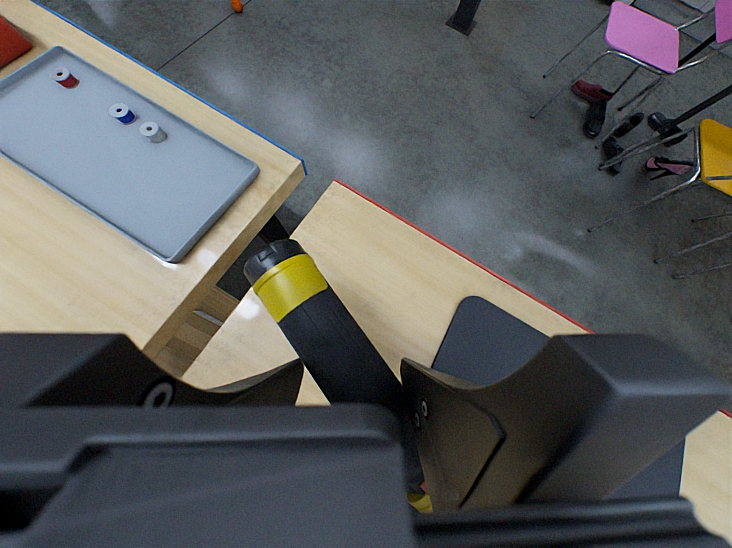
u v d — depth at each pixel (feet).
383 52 5.129
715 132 3.415
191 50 4.557
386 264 0.897
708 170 3.180
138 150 0.893
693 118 5.747
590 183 4.797
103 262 0.786
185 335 2.376
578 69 5.737
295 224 3.845
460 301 0.891
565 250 4.298
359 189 4.152
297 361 0.401
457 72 5.223
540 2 6.321
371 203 0.960
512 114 5.068
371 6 5.493
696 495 0.800
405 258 0.912
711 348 4.102
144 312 0.760
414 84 4.977
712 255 4.661
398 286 0.879
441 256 0.931
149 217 0.830
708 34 6.584
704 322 4.227
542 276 4.102
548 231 4.367
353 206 0.946
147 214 0.832
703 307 4.310
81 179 0.839
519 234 4.277
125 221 0.817
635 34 3.855
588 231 4.459
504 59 5.521
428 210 4.196
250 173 0.885
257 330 0.784
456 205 4.290
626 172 4.996
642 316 4.115
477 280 0.921
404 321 0.847
